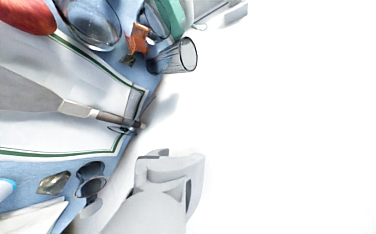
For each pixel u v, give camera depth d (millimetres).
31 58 136
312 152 107
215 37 326
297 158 112
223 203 137
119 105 262
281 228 98
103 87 222
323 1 163
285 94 146
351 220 77
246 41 237
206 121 213
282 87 152
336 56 126
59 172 193
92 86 205
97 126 232
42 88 142
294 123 127
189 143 215
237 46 248
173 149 235
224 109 199
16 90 124
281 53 174
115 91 246
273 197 111
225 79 228
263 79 175
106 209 299
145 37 228
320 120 113
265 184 120
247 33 246
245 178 135
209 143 189
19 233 158
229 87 213
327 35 141
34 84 135
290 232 94
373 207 73
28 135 151
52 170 184
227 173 151
